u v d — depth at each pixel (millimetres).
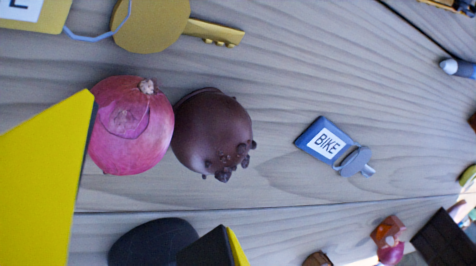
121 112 122
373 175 317
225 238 97
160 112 128
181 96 162
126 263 198
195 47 149
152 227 206
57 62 124
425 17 207
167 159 184
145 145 126
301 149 235
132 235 204
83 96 76
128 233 206
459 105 316
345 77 208
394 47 211
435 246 533
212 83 166
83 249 199
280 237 308
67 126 62
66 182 51
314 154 237
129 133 123
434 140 338
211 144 151
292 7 158
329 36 180
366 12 181
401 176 354
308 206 298
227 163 157
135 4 121
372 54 206
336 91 213
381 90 235
